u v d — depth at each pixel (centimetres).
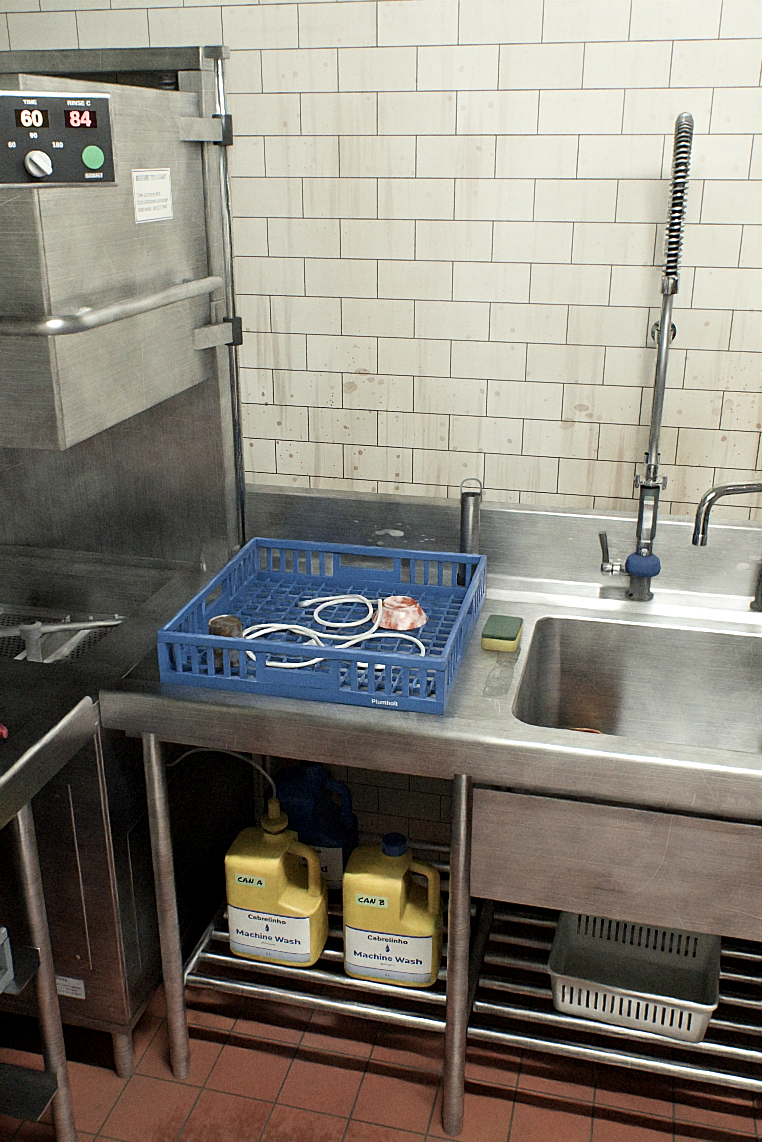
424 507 226.6
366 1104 208.7
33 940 177.0
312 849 206.4
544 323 210.1
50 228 155.8
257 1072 216.0
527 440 219.1
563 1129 203.4
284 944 208.0
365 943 202.8
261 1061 218.6
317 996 202.8
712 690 211.3
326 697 180.1
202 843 233.4
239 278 221.7
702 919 170.9
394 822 260.3
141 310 171.8
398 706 177.6
